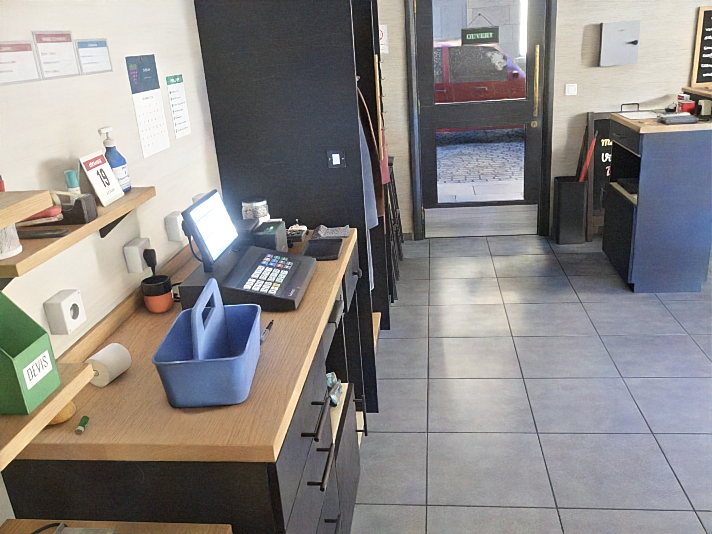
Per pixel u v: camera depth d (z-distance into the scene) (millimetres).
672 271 3907
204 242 1734
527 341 3510
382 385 3181
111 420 1306
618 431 2692
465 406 2951
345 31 2378
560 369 3203
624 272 4025
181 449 1213
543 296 4068
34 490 1292
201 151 2442
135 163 1902
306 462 1467
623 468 2469
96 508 1291
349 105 2472
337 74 2436
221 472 1222
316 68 2437
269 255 2011
